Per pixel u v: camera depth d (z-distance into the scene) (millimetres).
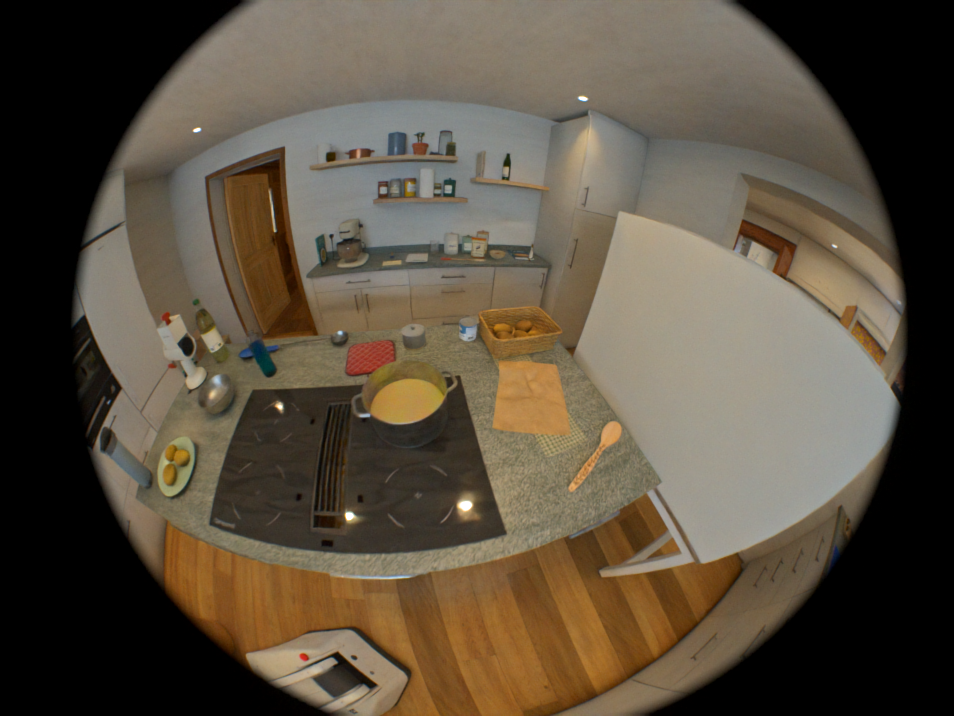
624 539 949
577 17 272
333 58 451
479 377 807
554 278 2003
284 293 2652
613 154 1348
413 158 1390
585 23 295
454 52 609
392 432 505
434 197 1627
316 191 1437
